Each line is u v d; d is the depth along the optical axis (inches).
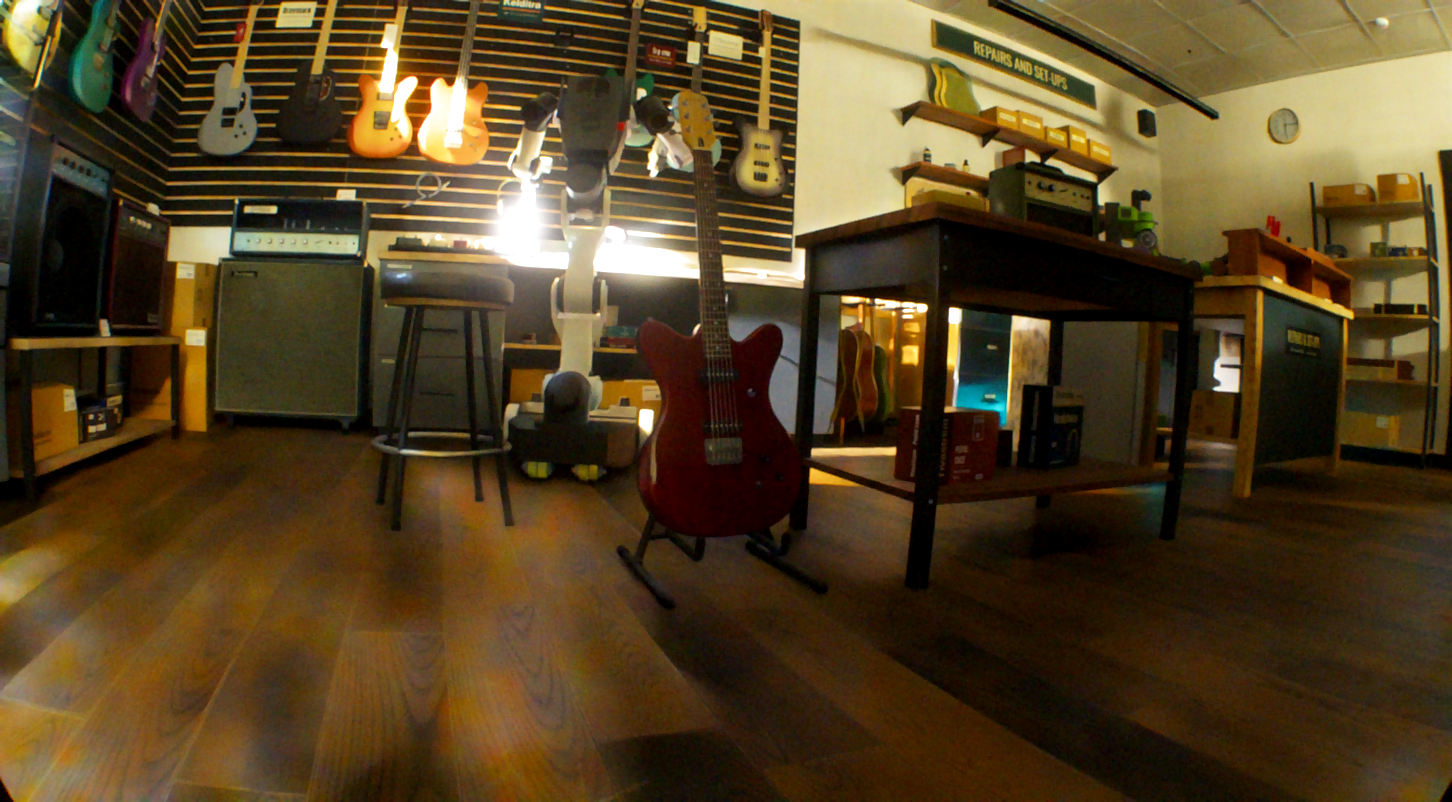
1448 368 115.89
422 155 127.15
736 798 25.92
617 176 145.87
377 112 121.51
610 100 97.68
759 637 44.20
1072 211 78.63
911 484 59.93
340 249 113.61
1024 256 57.22
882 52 169.04
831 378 140.80
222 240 116.55
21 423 45.38
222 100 109.09
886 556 64.46
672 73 148.68
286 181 120.33
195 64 109.22
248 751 22.88
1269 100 168.00
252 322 106.97
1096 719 31.24
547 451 91.22
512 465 101.68
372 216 128.31
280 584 43.10
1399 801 16.46
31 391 46.50
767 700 35.27
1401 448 121.66
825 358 140.06
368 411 127.12
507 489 66.04
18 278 47.06
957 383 152.73
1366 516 72.81
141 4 78.74
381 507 69.21
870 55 167.75
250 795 19.98
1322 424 107.43
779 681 37.68
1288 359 98.53
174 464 74.69
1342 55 132.80
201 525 52.58
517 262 116.81
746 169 151.18
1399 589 42.44
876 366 156.67
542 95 103.52
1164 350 192.75
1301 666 32.83
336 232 112.95
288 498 67.44
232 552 47.48
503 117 136.13
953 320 154.36
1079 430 73.89
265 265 107.25
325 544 54.02
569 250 102.17
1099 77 199.72
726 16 152.37
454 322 114.23
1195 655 37.64
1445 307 116.44
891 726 32.34
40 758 15.81
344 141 124.73
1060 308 73.54
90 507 49.75
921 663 40.17
